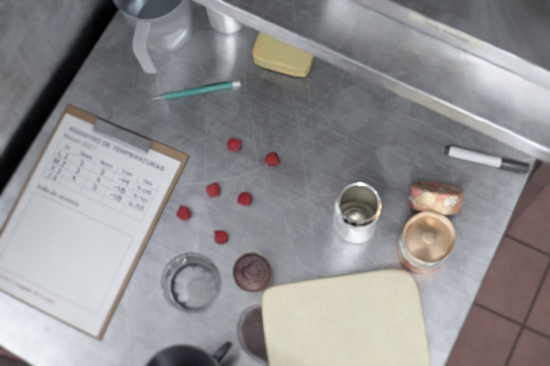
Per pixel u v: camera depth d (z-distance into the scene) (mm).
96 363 1195
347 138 1330
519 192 1295
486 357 2055
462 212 1283
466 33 814
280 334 1185
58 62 1342
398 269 1219
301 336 1184
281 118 1344
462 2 832
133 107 1351
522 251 2160
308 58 1345
